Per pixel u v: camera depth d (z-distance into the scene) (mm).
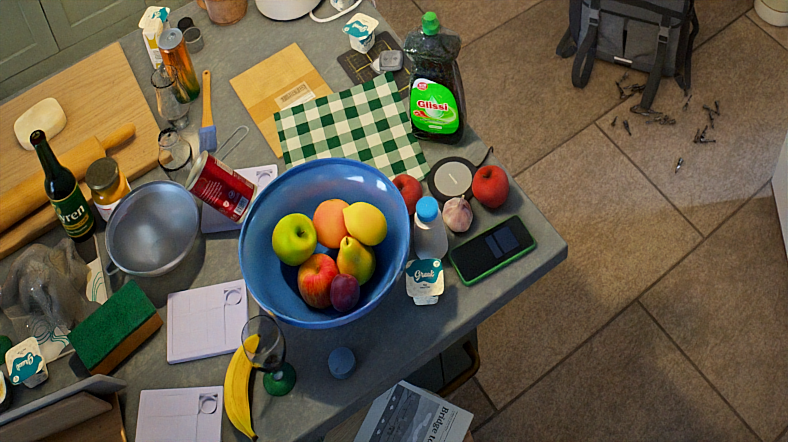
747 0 3263
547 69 2993
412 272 1308
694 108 2862
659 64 2863
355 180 1380
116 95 1607
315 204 1388
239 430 1157
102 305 1240
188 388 1190
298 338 1273
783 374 2158
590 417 2089
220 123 1589
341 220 1312
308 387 1214
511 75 2972
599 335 2261
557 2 3247
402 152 1547
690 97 2837
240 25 1788
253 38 1760
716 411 2090
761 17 3181
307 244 1278
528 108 2862
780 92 2913
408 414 1448
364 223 1287
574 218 2543
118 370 1210
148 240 1384
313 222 1323
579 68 2905
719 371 2173
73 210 1331
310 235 1289
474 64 3009
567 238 2492
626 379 2165
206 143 1540
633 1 2766
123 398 1177
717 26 3156
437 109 1508
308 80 1670
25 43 2699
